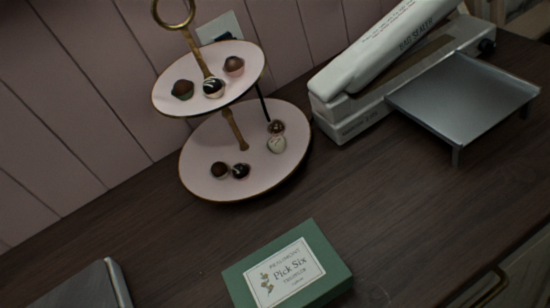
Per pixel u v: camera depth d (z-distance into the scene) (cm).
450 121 53.1
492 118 51.5
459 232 47.1
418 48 65.9
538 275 84.7
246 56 56.0
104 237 62.0
